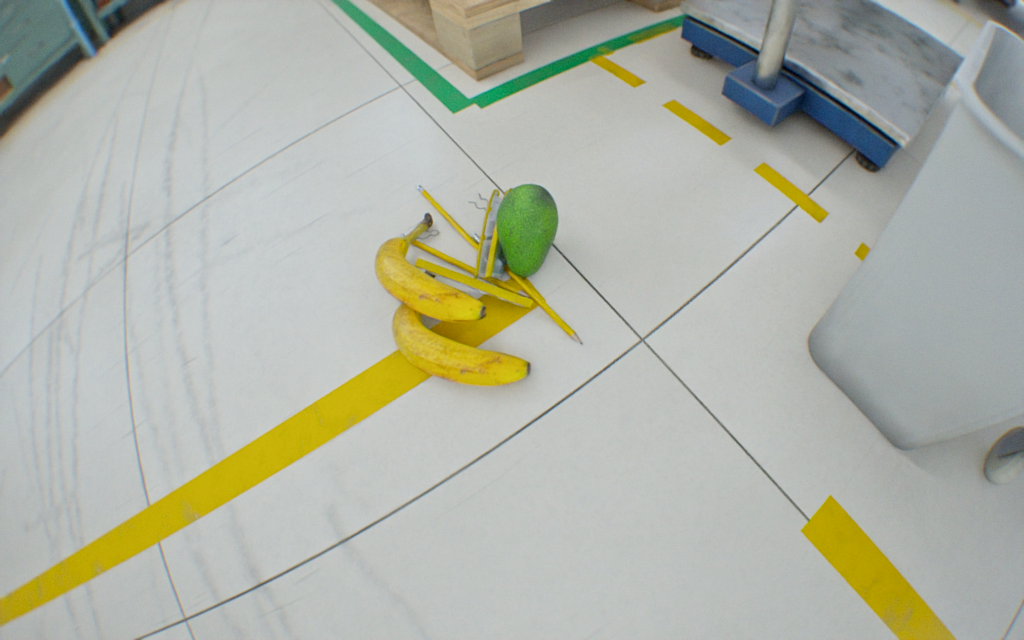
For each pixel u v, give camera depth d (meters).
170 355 0.447
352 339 0.454
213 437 0.386
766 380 0.397
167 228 0.584
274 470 0.368
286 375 0.431
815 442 0.354
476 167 0.593
